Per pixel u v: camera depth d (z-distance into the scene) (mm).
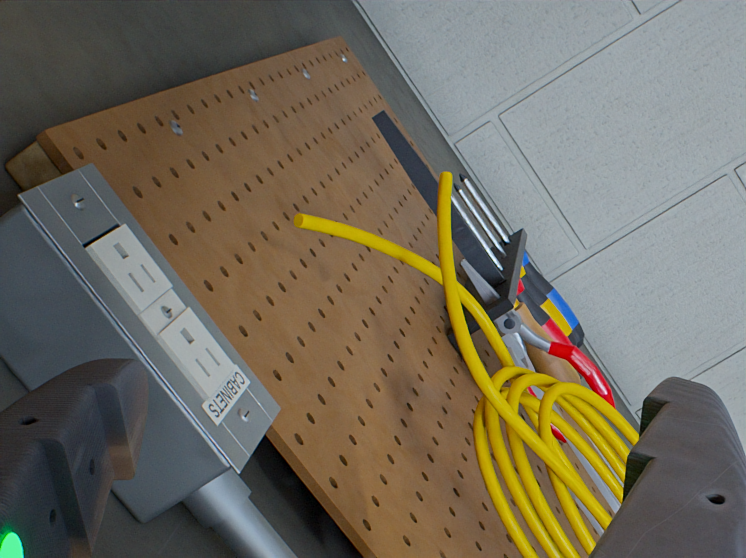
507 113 1376
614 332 1478
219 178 599
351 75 1000
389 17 1329
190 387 410
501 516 598
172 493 413
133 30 667
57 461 98
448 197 604
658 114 1385
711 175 1417
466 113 1373
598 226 1430
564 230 1432
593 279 1452
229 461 408
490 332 656
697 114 1388
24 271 382
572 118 1382
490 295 838
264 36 914
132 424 111
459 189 946
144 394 116
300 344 581
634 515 95
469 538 651
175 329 418
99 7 638
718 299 1470
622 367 1495
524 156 1398
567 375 897
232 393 437
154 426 404
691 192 1424
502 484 761
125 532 408
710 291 1465
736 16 1349
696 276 1458
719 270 1456
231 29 844
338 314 654
